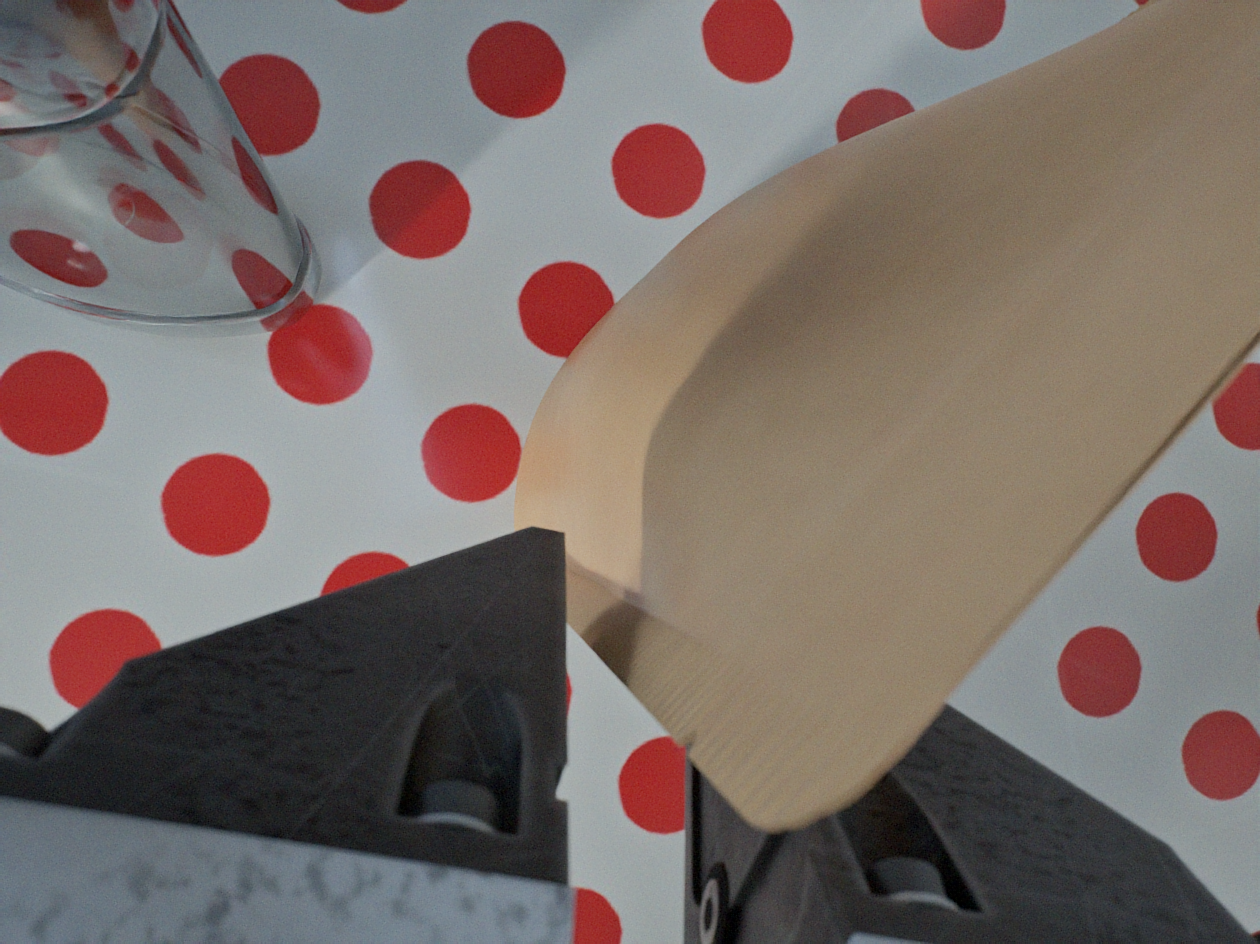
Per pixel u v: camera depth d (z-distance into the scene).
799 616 0.070
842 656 0.059
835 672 0.058
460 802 0.064
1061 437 0.059
